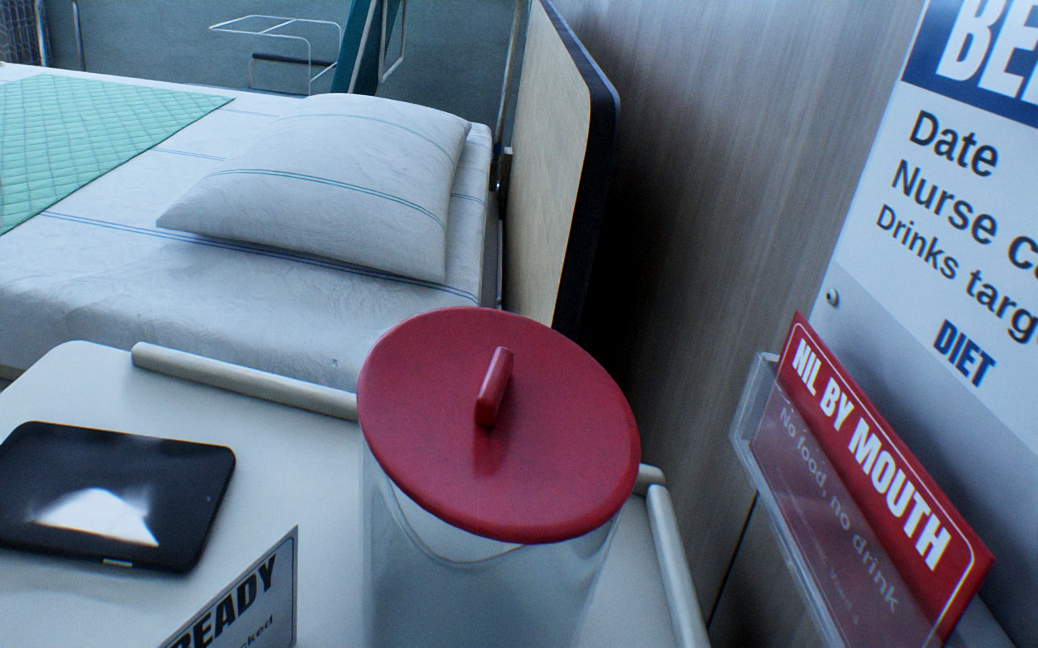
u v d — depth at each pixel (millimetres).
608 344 648
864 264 235
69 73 1584
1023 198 171
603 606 291
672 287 472
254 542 311
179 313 647
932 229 203
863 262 236
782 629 273
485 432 201
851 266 243
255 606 235
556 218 527
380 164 842
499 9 2576
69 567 293
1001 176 179
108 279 699
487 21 2604
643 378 516
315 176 798
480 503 176
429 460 189
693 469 391
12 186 910
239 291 689
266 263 752
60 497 319
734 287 364
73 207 865
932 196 205
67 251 750
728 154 396
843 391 213
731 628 318
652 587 301
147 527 307
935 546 166
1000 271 175
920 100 216
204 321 636
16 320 671
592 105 435
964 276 188
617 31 803
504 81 1325
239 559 302
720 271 387
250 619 235
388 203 766
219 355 619
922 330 202
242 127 1250
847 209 263
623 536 326
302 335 631
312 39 2815
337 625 276
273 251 782
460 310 265
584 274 462
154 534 303
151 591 285
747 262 351
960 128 196
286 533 238
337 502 336
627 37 738
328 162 829
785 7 343
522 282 750
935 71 210
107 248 764
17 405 387
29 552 299
